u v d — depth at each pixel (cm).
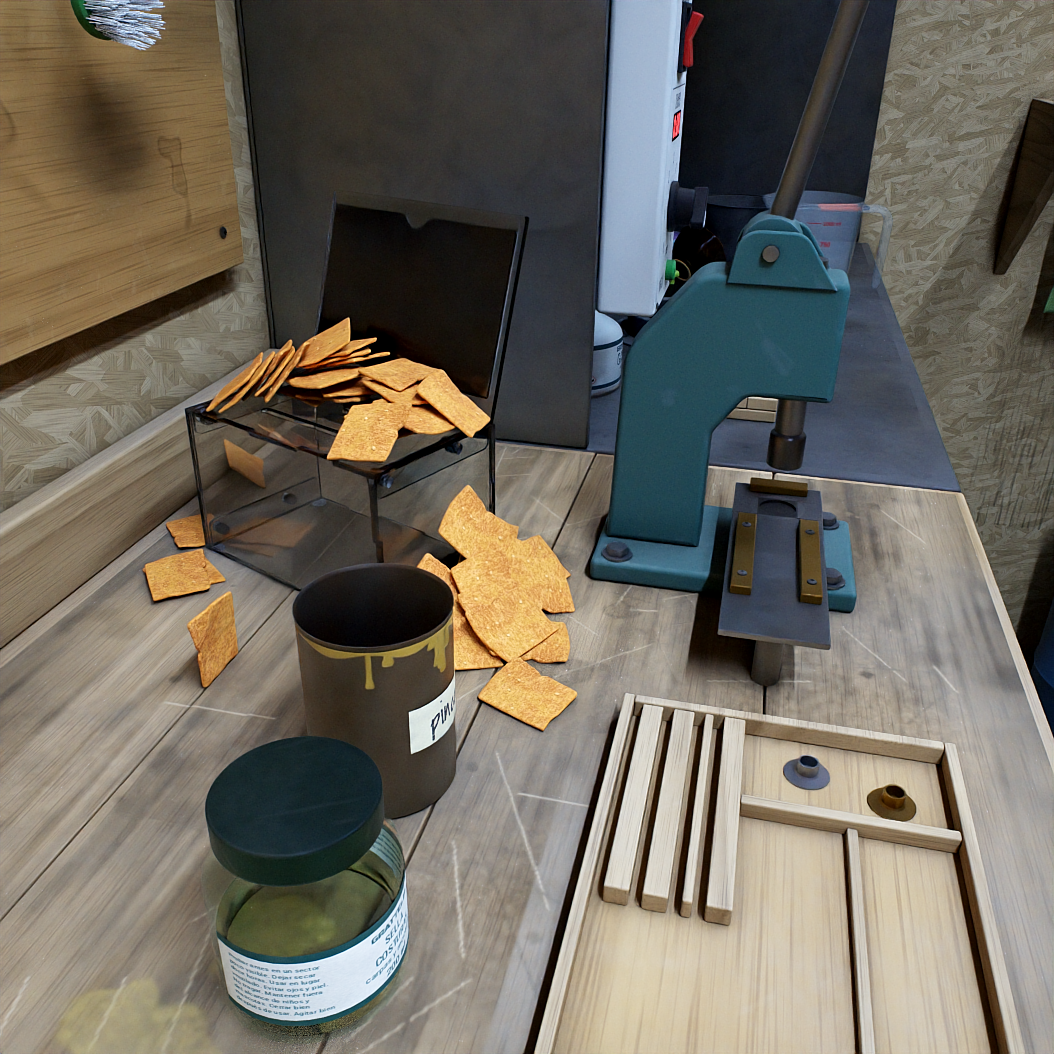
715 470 83.4
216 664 55.6
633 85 73.8
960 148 165.6
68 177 58.6
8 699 53.8
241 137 80.8
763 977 38.1
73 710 53.1
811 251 56.6
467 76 75.4
